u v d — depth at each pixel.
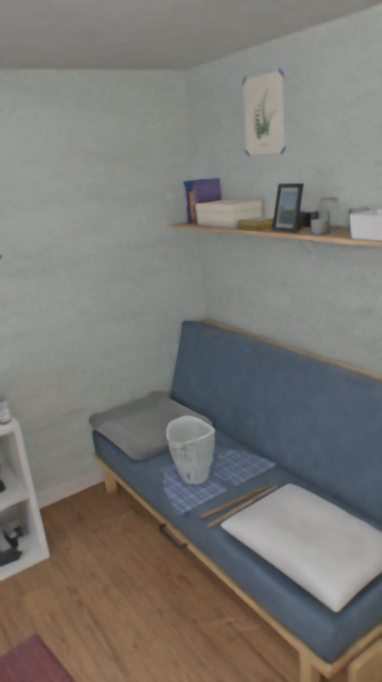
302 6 1.875
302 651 1.786
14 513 2.976
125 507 2.999
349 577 1.725
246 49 2.555
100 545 2.713
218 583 2.397
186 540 2.348
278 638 2.093
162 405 3.202
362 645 1.782
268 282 2.870
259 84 2.542
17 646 2.162
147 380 3.317
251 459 2.625
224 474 2.523
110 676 2.001
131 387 3.259
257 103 2.586
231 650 2.061
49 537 2.809
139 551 2.645
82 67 2.608
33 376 2.877
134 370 3.245
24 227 2.674
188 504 2.328
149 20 1.872
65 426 3.057
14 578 2.542
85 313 2.973
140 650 2.099
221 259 3.167
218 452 2.716
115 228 2.963
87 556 2.644
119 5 1.662
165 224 3.143
